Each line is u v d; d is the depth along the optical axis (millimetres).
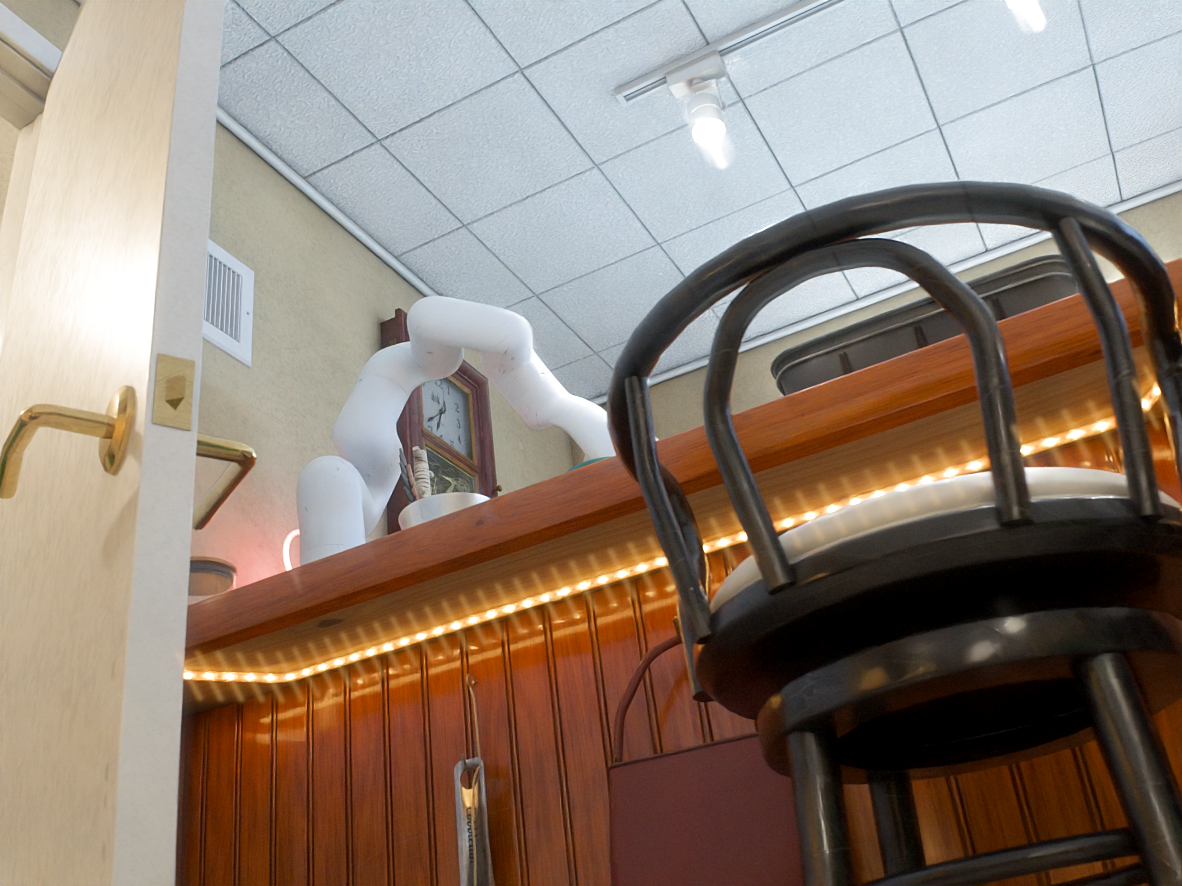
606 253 2758
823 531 775
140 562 721
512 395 1853
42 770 832
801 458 1166
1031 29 2293
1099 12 2265
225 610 1408
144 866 638
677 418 3175
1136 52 2368
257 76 2187
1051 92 2452
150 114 986
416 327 1809
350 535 1710
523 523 1251
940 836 1117
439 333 1804
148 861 641
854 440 1145
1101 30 2308
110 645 725
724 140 2474
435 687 1460
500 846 1332
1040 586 768
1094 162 2667
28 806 855
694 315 869
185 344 814
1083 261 798
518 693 1400
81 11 1691
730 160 2530
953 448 1184
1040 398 1113
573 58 2235
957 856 1103
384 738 1470
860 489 1244
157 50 1028
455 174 2473
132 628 699
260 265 2219
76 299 1117
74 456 957
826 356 1276
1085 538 720
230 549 1880
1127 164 2682
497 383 1871
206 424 1928
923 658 733
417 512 1451
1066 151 2623
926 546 722
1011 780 1108
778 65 2308
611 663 1357
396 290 2676
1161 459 1158
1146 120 2555
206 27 971
